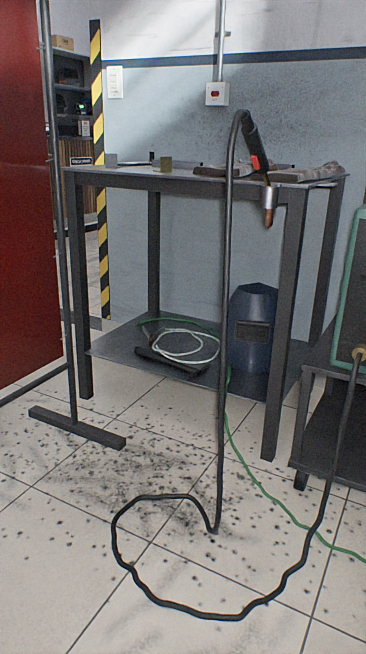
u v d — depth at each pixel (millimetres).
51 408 1739
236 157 1803
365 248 1015
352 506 1314
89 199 4691
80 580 1074
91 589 1053
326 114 1607
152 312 2126
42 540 1176
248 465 1470
